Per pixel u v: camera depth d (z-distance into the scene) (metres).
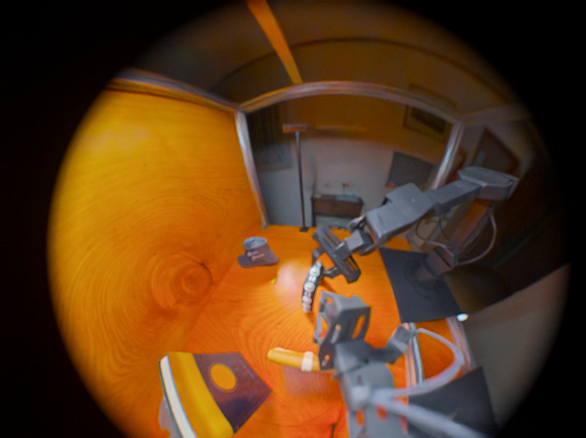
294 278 0.428
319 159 0.843
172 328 0.160
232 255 0.478
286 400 0.131
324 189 1.066
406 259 0.410
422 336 0.201
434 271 0.253
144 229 0.108
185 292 0.234
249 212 0.565
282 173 1.003
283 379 0.174
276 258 0.464
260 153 0.841
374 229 0.137
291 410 0.111
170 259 0.189
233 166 0.364
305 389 0.155
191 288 0.260
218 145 0.249
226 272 0.442
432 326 0.212
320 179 0.993
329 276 0.241
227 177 0.355
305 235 0.649
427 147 0.446
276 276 0.436
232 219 0.448
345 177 0.922
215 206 0.338
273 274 0.444
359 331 0.098
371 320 0.285
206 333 0.236
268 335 0.266
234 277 0.430
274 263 0.465
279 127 0.639
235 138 0.305
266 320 0.302
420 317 0.220
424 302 0.251
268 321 0.300
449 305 0.211
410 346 0.174
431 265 0.268
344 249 0.199
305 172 0.964
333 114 0.473
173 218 0.186
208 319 0.275
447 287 0.264
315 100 0.405
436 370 0.108
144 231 0.109
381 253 0.449
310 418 0.096
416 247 0.477
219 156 0.276
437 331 0.192
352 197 0.959
